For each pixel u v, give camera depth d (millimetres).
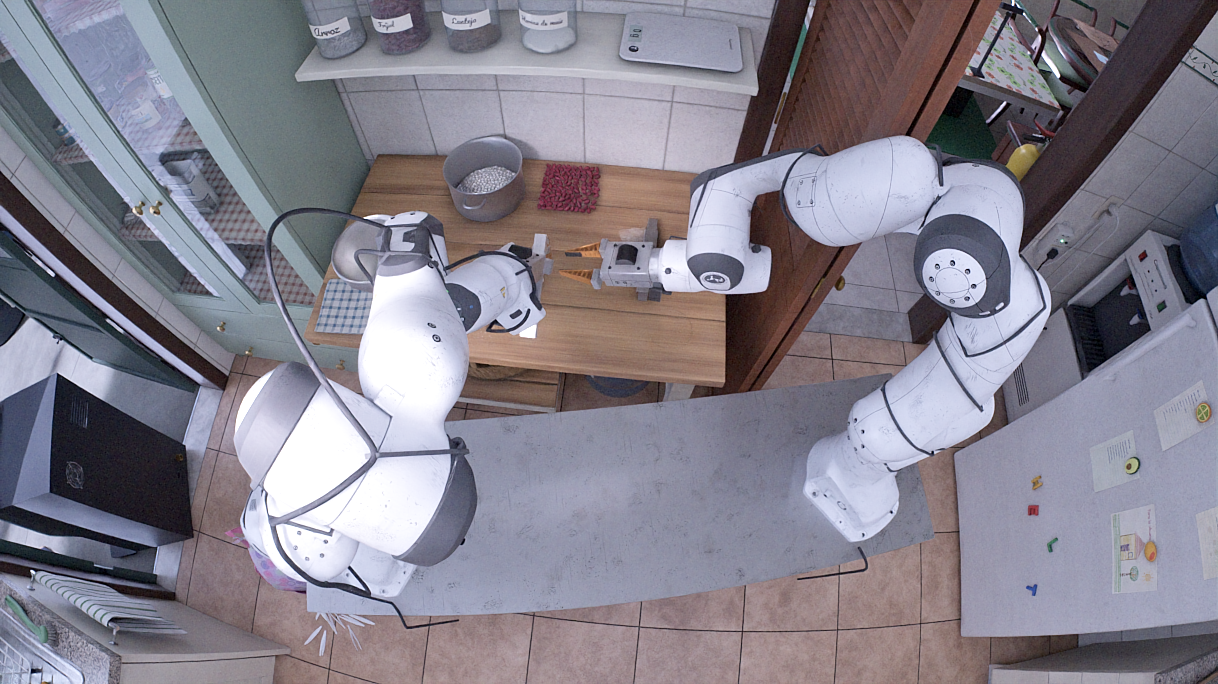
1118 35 2938
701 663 1517
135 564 1505
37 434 988
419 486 399
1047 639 1471
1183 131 858
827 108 883
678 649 1539
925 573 1636
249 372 1918
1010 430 1472
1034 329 488
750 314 1387
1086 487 1074
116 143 807
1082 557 1024
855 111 747
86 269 1111
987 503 1528
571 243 1253
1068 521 1117
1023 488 1353
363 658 1471
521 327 838
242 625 1469
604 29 954
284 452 349
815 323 2089
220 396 1863
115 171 888
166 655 867
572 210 1287
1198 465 702
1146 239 1153
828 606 1598
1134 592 803
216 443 1773
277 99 950
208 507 1655
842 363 2012
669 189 1337
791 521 974
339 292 1171
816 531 965
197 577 1525
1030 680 1161
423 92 1202
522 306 818
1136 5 2619
